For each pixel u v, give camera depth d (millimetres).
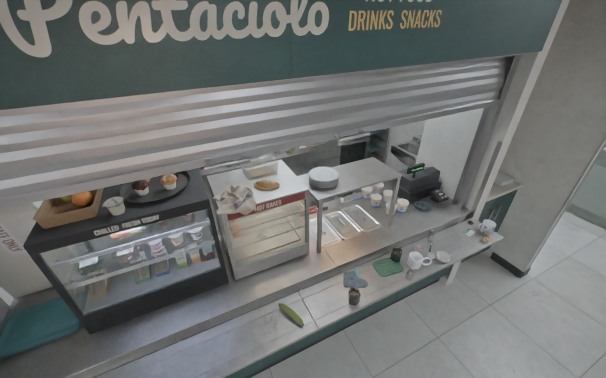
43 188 904
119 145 942
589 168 2099
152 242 1377
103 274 1414
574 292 2569
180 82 836
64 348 1321
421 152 2513
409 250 1906
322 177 1699
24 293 1562
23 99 700
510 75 1688
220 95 1030
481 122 1921
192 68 833
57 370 1239
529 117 2313
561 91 2084
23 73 678
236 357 1323
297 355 2129
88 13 677
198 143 1061
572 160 2125
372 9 995
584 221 3434
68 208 1241
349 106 1284
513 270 2744
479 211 2207
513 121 1794
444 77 1484
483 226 2021
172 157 1039
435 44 1196
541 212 2405
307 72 999
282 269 1714
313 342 2169
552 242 3131
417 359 2092
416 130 3440
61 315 1446
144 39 750
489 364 2054
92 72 734
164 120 976
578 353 2111
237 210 1369
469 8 1185
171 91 837
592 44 1877
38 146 853
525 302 2489
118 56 742
